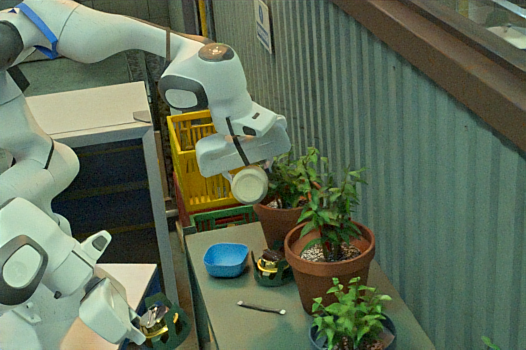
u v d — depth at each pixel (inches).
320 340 64.67
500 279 61.41
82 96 125.61
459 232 67.37
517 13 138.81
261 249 84.14
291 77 114.16
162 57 73.94
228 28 157.51
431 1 73.88
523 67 55.55
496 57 58.40
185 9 226.88
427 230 72.92
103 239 58.04
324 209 69.67
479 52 60.84
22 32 69.68
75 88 231.77
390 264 85.97
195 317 90.60
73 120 117.29
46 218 55.56
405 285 82.81
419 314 80.14
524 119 51.39
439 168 69.19
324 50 95.20
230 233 87.44
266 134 72.19
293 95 115.19
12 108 73.38
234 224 131.86
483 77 56.50
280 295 76.78
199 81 68.10
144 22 72.37
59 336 78.17
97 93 126.27
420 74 69.77
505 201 58.50
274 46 122.74
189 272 88.31
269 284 77.91
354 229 74.83
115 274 86.98
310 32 100.87
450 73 60.89
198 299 91.36
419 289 78.97
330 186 72.66
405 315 72.62
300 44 105.49
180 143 144.80
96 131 113.11
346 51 87.55
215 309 75.58
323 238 70.28
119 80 234.87
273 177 79.42
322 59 98.50
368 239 73.47
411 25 68.08
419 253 77.33
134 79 147.80
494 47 59.55
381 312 64.86
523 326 59.05
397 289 83.91
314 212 67.78
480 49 60.58
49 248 54.90
